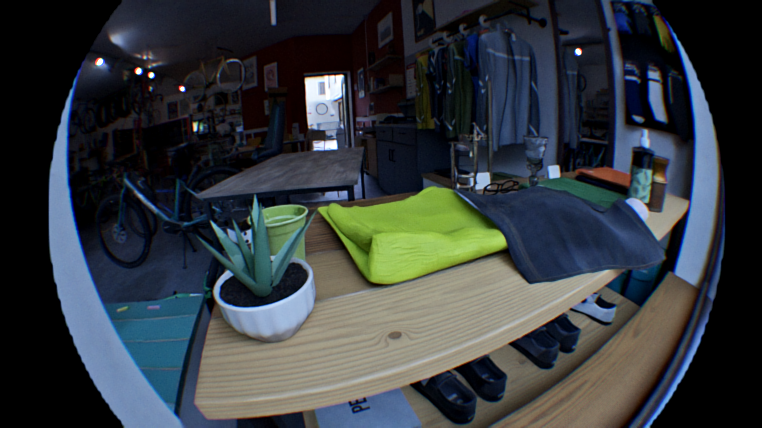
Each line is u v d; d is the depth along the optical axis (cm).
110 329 12.1
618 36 91.4
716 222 44.1
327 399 21.9
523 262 38.0
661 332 47.3
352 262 43.9
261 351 25.4
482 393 64.5
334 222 52.3
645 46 76.8
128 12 156.7
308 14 404.2
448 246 38.2
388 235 37.3
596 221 40.1
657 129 88.1
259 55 569.3
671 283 65.1
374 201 74.7
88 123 401.5
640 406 29.8
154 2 182.9
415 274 37.2
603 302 86.0
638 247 38.3
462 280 37.2
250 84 605.3
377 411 53.4
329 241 51.8
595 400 38.5
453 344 26.0
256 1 307.2
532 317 28.7
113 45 216.1
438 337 27.2
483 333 27.0
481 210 49.6
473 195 56.1
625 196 64.5
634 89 90.9
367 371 23.4
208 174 196.6
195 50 439.2
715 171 42.3
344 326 29.7
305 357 25.0
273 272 29.8
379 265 35.9
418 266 37.4
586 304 88.2
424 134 253.8
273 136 294.1
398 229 49.8
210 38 402.2
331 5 378.3
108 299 135.9
